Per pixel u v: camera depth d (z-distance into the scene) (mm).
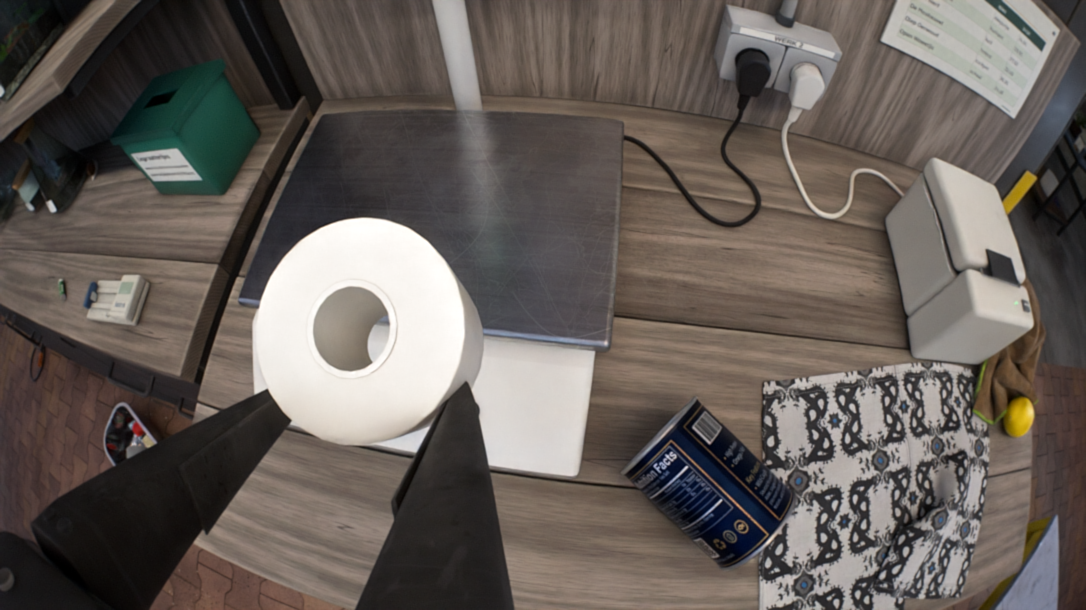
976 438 363
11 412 1355
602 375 434
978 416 373
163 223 553
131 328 484
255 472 407
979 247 316
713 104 543
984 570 289
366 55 540
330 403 130
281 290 135
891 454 368
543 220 380
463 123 432
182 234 539
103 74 508
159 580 67
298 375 131
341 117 451
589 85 555
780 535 357
